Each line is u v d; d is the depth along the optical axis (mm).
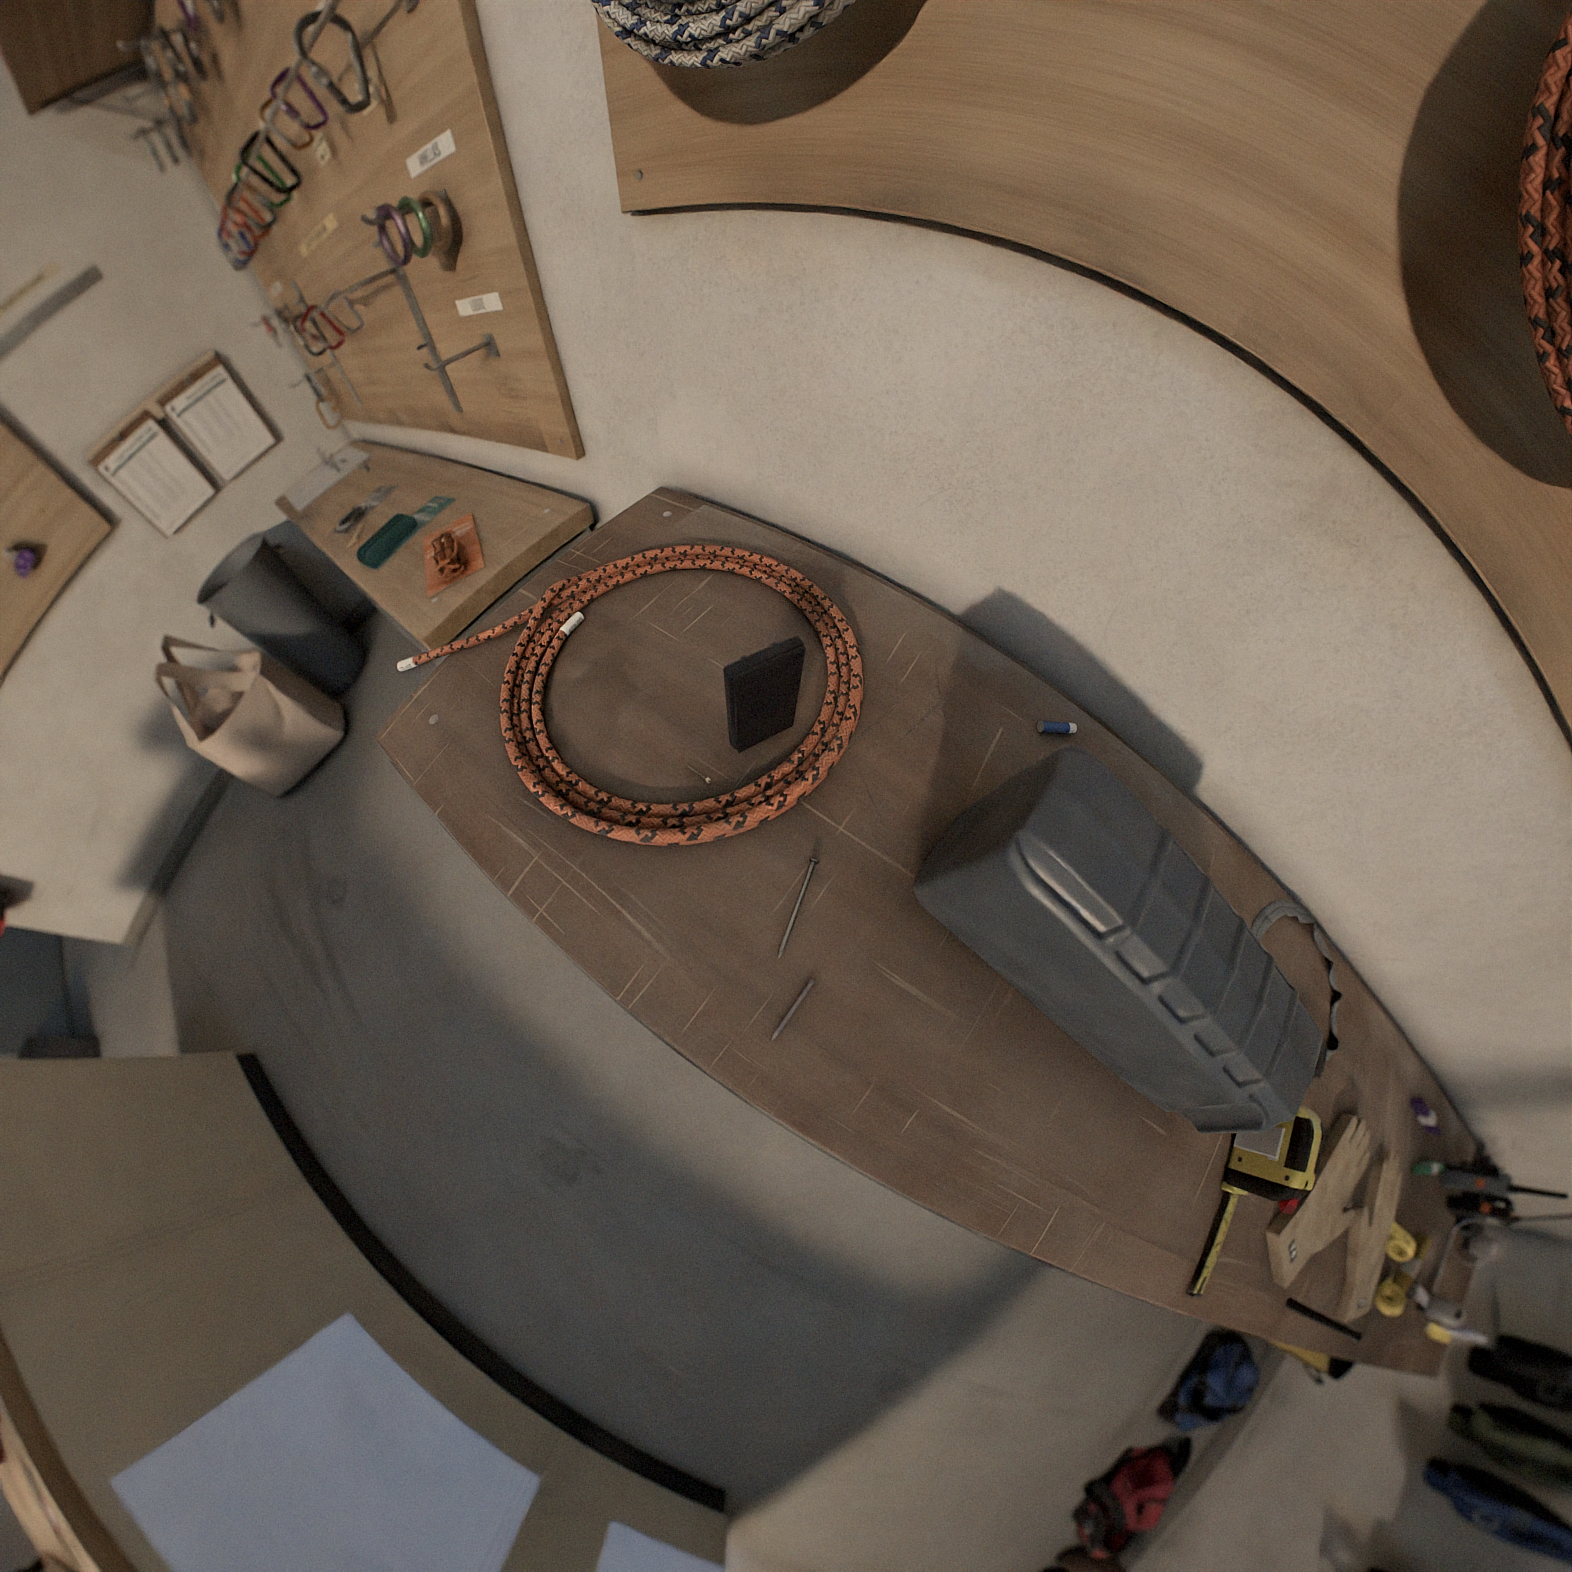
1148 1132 236
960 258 150
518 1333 611
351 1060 844
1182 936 145
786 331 258
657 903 307
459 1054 883
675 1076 895
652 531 448
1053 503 263
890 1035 276
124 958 827
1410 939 193
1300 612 171
